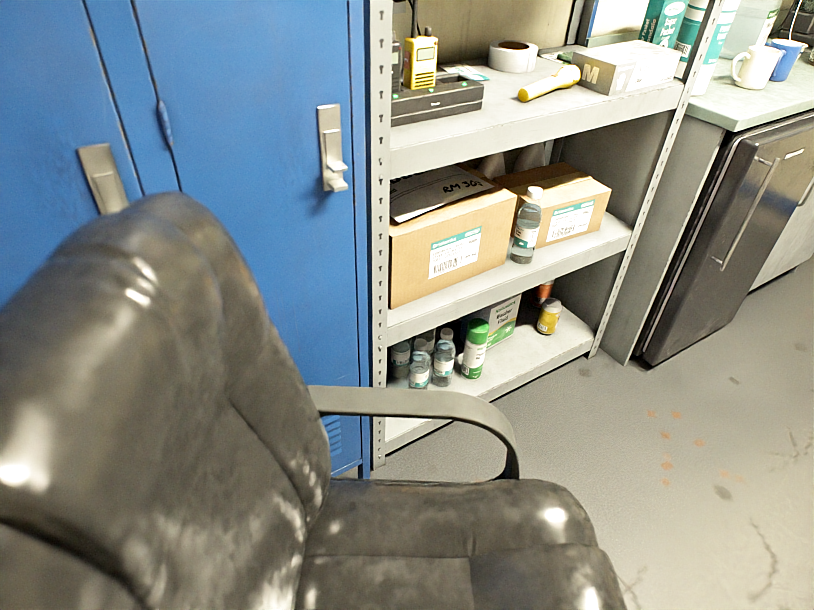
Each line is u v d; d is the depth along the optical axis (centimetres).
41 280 36.4
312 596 76.5
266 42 66.7
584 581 75.1
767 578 131.9
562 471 153.3
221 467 54.5
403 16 123.5
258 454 61.1
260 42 66.4
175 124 66.3
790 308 216.0
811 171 159.8
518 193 143.9
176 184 70.6
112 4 56.3
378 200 97.5
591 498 147.0
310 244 88.0
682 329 176.2
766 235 169.5
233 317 54.5
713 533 140.5
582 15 150.6
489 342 173.4
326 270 93.0
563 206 142.2
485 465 153.8
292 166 78.3
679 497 148.2
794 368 189.4
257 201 78.4
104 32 57.3
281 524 64.1
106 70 59.4
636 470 154.4
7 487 26.4
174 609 43.1
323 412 80.5
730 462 157.8
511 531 82.1
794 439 165.2
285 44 68.1
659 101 127.4
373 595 77.0
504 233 133.7
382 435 143.4
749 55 143.7
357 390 83.6
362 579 78.2
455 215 120.0
